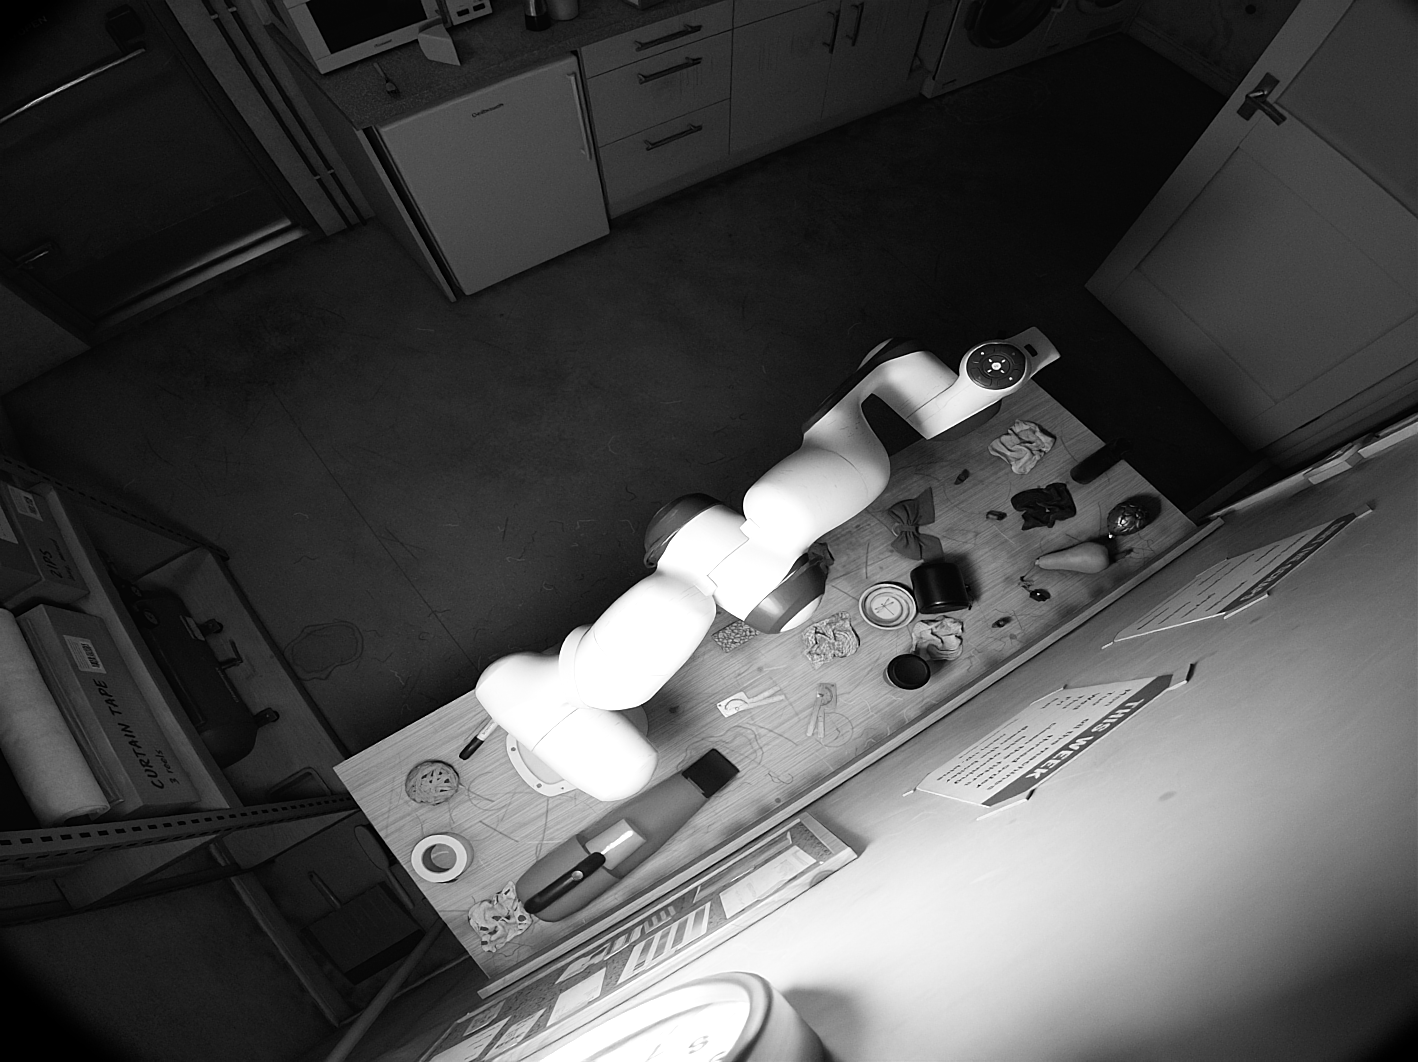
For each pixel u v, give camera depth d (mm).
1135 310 2558
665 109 2321
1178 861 348
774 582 827
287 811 1489
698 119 2441
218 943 1581
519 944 1143
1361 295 1844
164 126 2079
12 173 1896
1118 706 673
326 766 1928
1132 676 755
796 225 2770
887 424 2470
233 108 2136
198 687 1733
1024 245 2773
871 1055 333
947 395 992
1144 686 683
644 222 2754
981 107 3056
